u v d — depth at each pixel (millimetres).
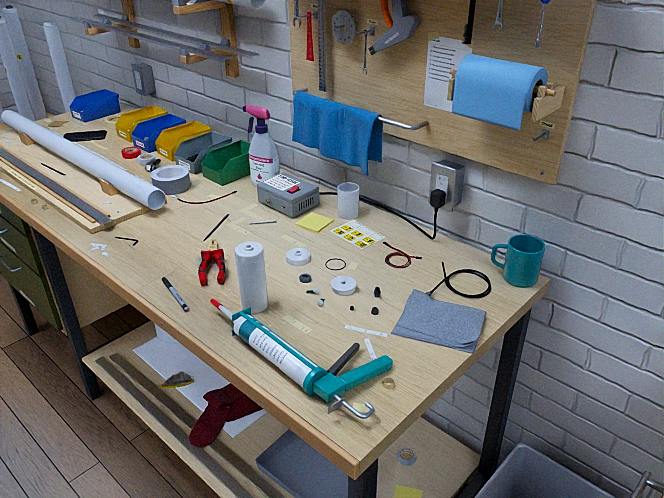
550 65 1166
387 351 1163
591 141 1189
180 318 1260
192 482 1945
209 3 1727
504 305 1283
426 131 1443
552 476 1538
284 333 1214
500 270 1397
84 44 2561
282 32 1680
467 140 1371
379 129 1488
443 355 1151
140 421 2168
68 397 2274
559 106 1178
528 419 1621
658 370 1290
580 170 1230
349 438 984
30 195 1768
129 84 2425
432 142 1444
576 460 1560
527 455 1573
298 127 1658
